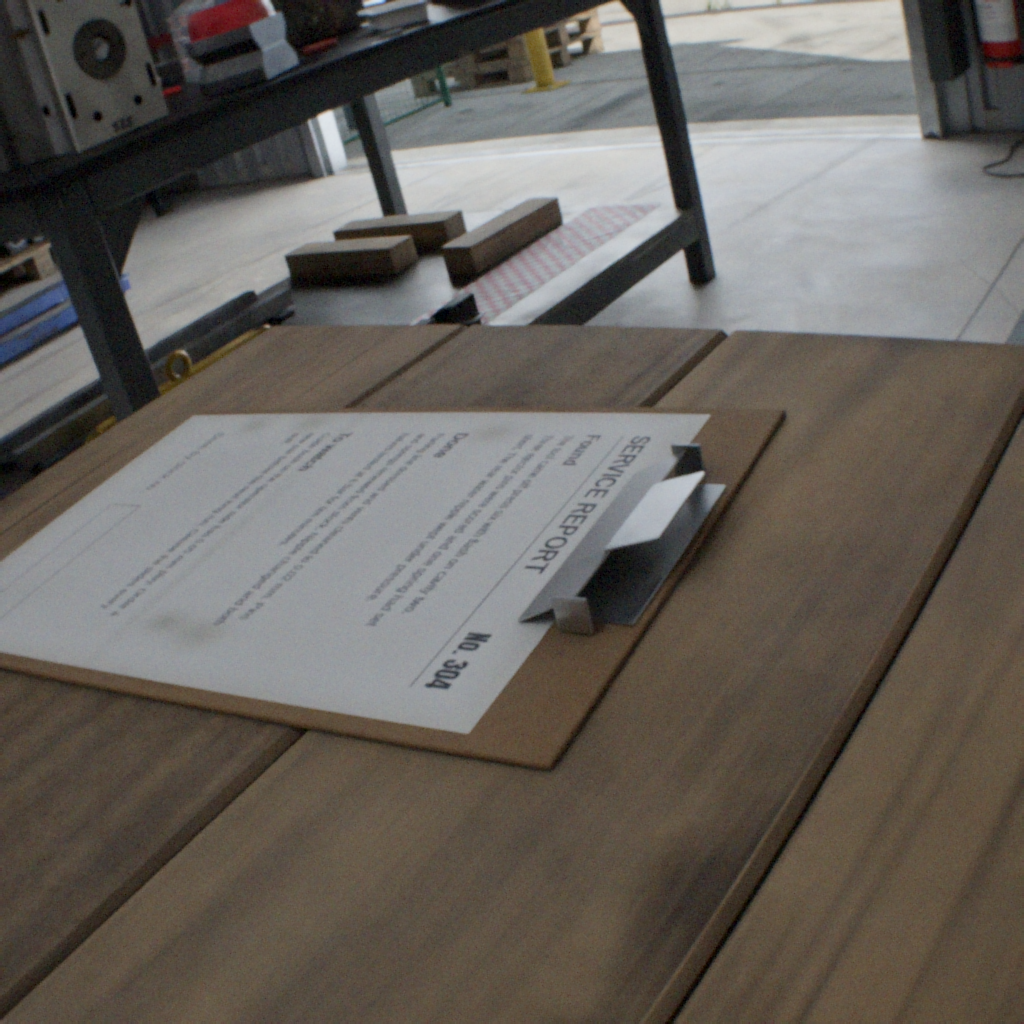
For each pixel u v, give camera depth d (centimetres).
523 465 50.9
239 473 57.7
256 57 191.4
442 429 56.1
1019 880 26.5
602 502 46.5
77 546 55.3
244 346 76.3
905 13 386.9
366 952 30.2
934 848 28.2
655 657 37.9
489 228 308.1
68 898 34.5
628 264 288.9
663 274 336.8
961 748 30.9
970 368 49.6
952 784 29.9
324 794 36.1
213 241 525.7
